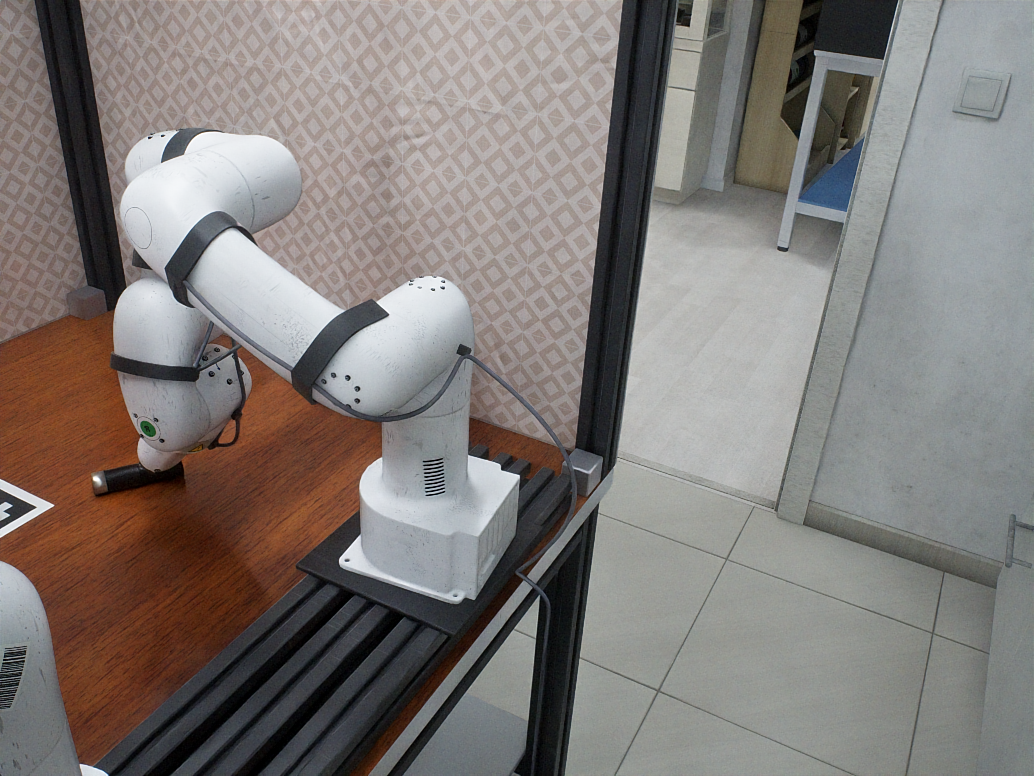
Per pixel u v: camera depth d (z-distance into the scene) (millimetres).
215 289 694
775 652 1893
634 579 2060
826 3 3424
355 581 868
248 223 765
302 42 1097
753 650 1894
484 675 1794
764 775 1633
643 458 2478
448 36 1005
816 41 3494
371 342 688
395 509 845
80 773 531
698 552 2155
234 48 1148
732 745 1684
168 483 1058
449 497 853
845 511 2211
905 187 1847
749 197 4534
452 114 1043
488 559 864
